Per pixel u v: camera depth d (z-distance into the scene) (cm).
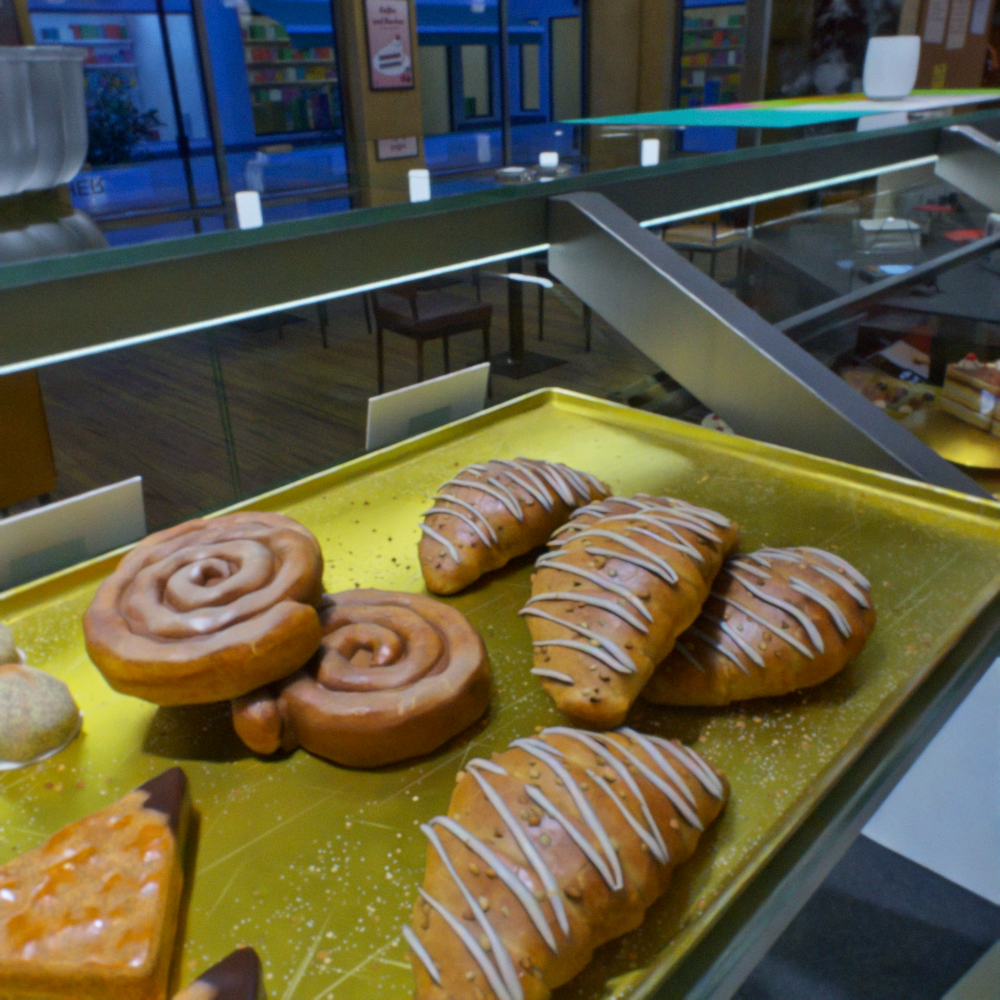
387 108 731.4
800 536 52.4
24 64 58.9
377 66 711.4
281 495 57.7
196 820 33.9
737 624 38.5
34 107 60.9
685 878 30.8
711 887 30.4
